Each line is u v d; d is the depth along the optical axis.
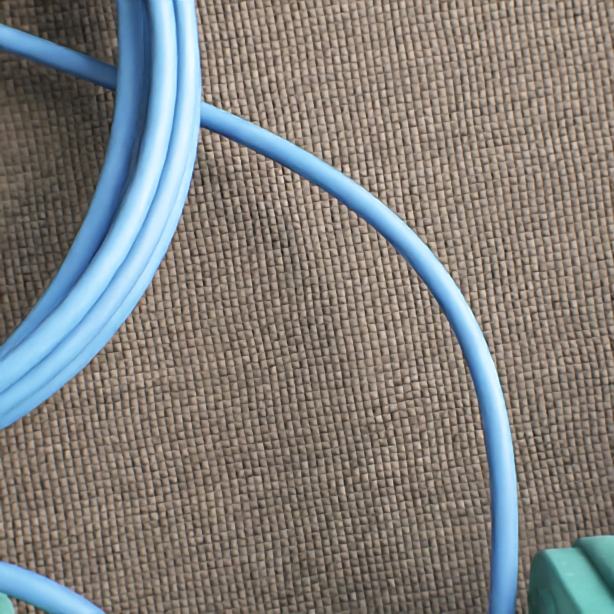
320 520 0.110
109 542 0.110
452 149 0.111
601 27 0.111
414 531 0.111
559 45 0.111
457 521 0.111
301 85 0.110
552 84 0.111
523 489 0.111
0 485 0.109
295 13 0.110
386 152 0.110
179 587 0.110
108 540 0.110
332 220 0.110
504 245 0.111
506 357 0.111
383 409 0.111
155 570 0.110
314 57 0.110
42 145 0.109
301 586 0.110
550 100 0.111
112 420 0.110
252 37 0.110
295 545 0.110
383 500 0.111
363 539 0.111
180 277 0.110
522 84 0.111
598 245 0.111
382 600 0.111
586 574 0.086
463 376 0.111
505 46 0.111
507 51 0.111
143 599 0.110
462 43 0.111
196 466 0.110
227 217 0.110
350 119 0.110
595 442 0.111
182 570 0.110
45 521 0.109
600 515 0.111
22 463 0.109
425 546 0.111
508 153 0.111
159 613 0.110
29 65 0.109
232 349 0.110
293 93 0.110
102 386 0.110
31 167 0.109
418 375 0.111
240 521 0.110
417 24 0.110
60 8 0.109
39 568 0.109
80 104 0.109
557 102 0.111
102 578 0.110
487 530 0.111
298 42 0.110
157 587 0.110
